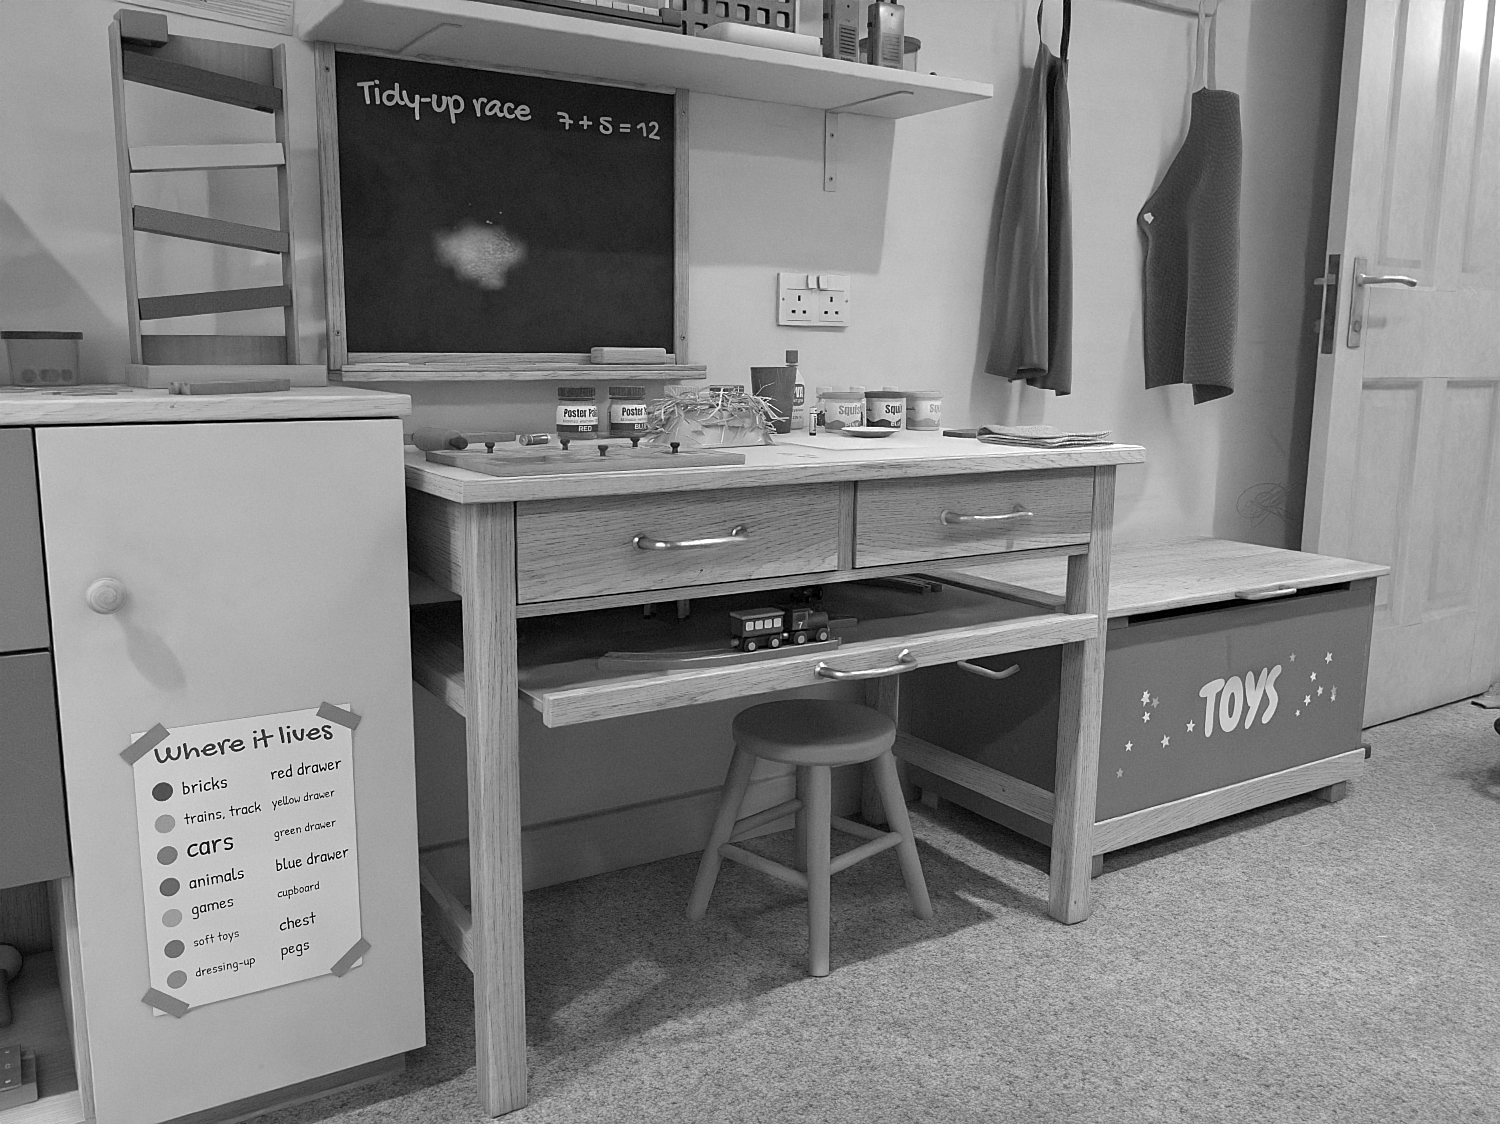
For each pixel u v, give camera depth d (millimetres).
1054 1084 1468
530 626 1680
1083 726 1820
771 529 1472
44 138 1488
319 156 1649
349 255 1689
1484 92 2753
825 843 1730
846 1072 1489
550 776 1983
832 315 2129
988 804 2171
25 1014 1448
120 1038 1240
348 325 1702
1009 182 2239
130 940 1232
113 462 1160
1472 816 2328
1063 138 2257
